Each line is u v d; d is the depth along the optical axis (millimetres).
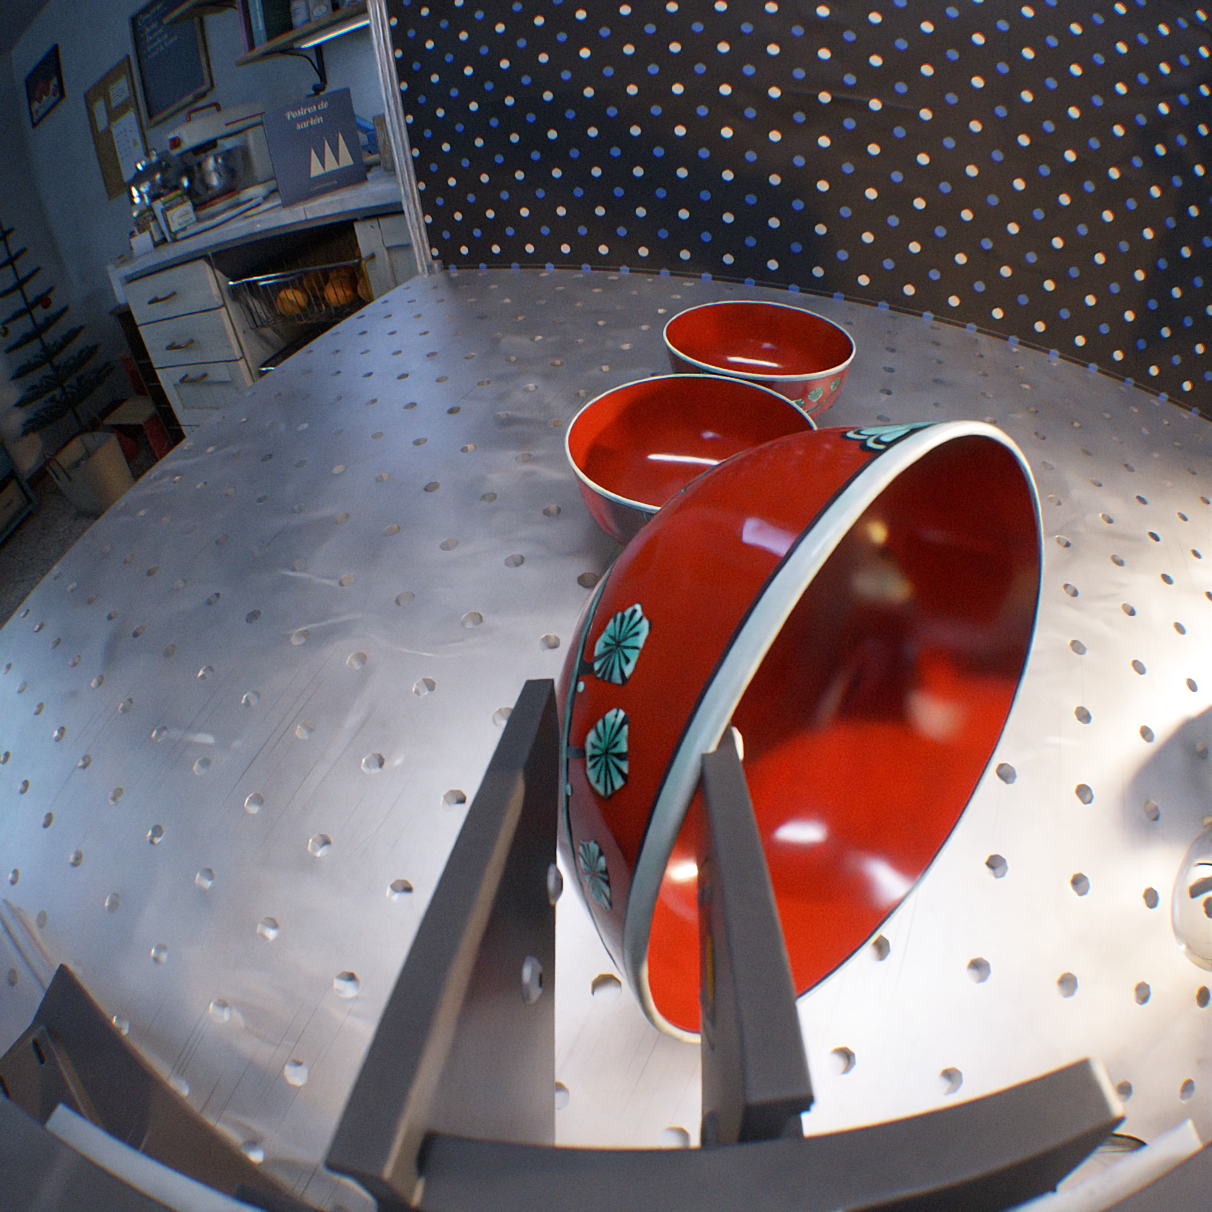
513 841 67
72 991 185
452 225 776
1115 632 313
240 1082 190
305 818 282
